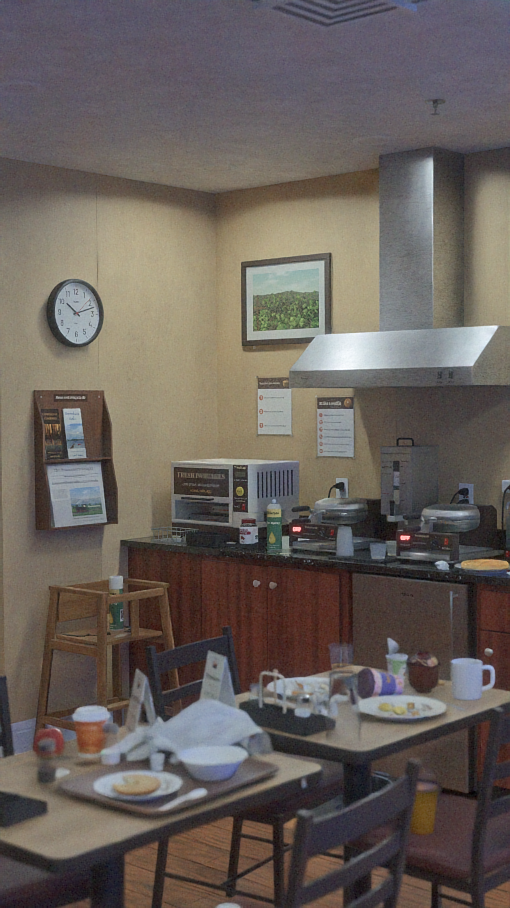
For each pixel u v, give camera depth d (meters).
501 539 5.440
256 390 6.368
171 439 6.312
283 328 6.223
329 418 6.061
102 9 3.459
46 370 5.720
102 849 2.321
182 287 6.346
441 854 3.005
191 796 2.572
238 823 3.962
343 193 5.961
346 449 6.000
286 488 5.978
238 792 2.632
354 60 3.991
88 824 2.441
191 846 4.450
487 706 3.353
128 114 4.711
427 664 3.484
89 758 2.892
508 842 3.081
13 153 5.434
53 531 5.770
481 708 3.331
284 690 3.103
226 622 5.667
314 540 5.678
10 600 5.601
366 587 5.171
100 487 5.899
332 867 4.242
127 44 3.796
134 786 2.598
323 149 5.390
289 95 4.437
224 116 4.754
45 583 5.743
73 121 4.824
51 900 2.878
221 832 4.591
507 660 4.721
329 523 6.061
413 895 4.001
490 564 4.791
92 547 5.945
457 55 3.947
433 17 3.555
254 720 3.173
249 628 5.576
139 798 2.567
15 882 2.844
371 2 3.341
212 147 5.329
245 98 4.476
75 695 5.890
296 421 6.202
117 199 6.013
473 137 5.175
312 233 6.093
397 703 3.348
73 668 5.877
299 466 6.200
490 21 3.599
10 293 5.563
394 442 5.819
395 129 5.007
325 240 6.042
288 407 6.229
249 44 3.804
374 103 4.568
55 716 5.699
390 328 5.518
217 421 6.555
